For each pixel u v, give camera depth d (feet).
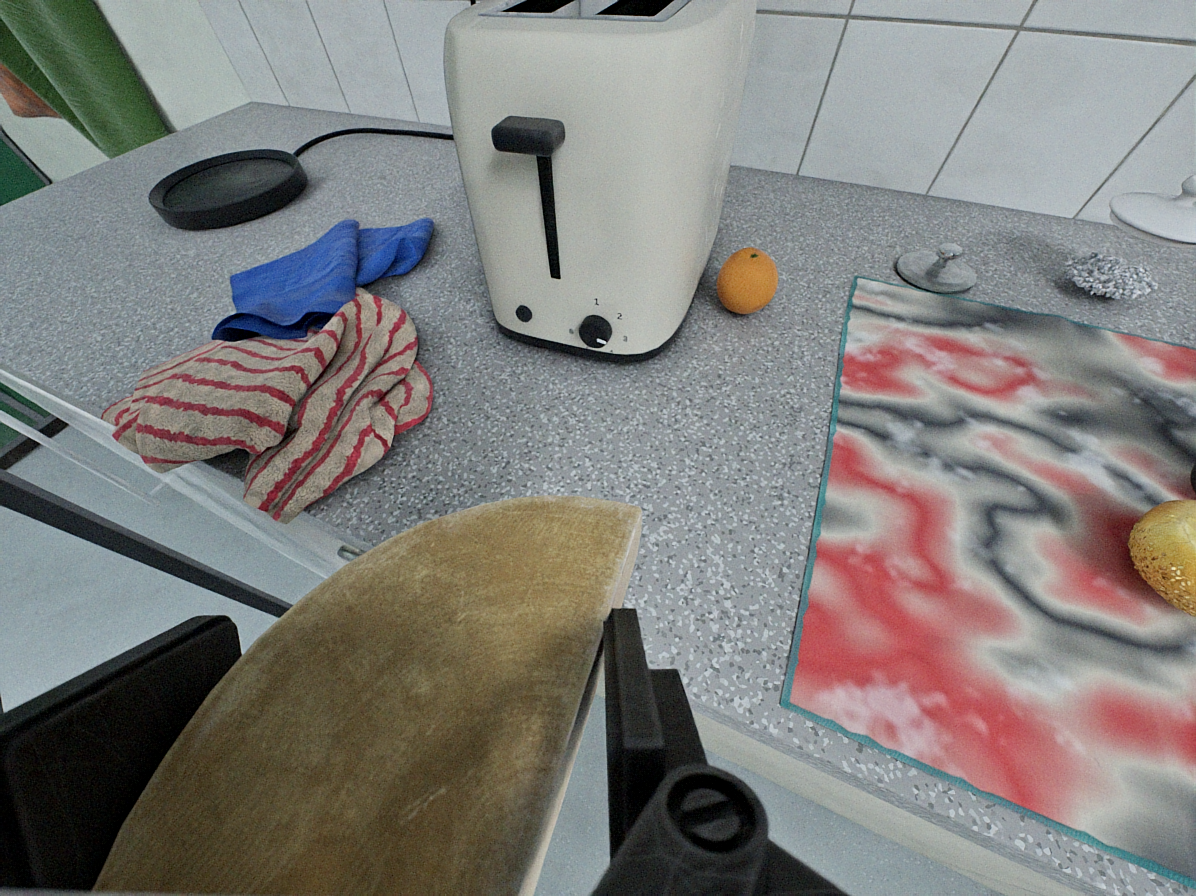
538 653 0.265
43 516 1.571
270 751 0.235
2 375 1.579
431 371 1.128
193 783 0.227
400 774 0.227
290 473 0.868
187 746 0.238
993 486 0.875
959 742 0.630
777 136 1.657
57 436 5.054
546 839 0.248
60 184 1.948
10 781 0.178
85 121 2.834
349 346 1.088
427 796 0.221
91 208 1.783
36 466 4.802
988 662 0.690
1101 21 1.148
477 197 0.872
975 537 0.813
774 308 1.232
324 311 1.070
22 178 4.174
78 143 3.641
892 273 1.314
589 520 0.325
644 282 0.903
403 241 1.352
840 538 0.821
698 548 0.822
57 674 3.519
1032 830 0.572
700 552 0.818
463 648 0.267
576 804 2.942
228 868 0.205
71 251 1.576
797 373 1.080
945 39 1.294
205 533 4.240
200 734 0.242
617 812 0.175
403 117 2.239
